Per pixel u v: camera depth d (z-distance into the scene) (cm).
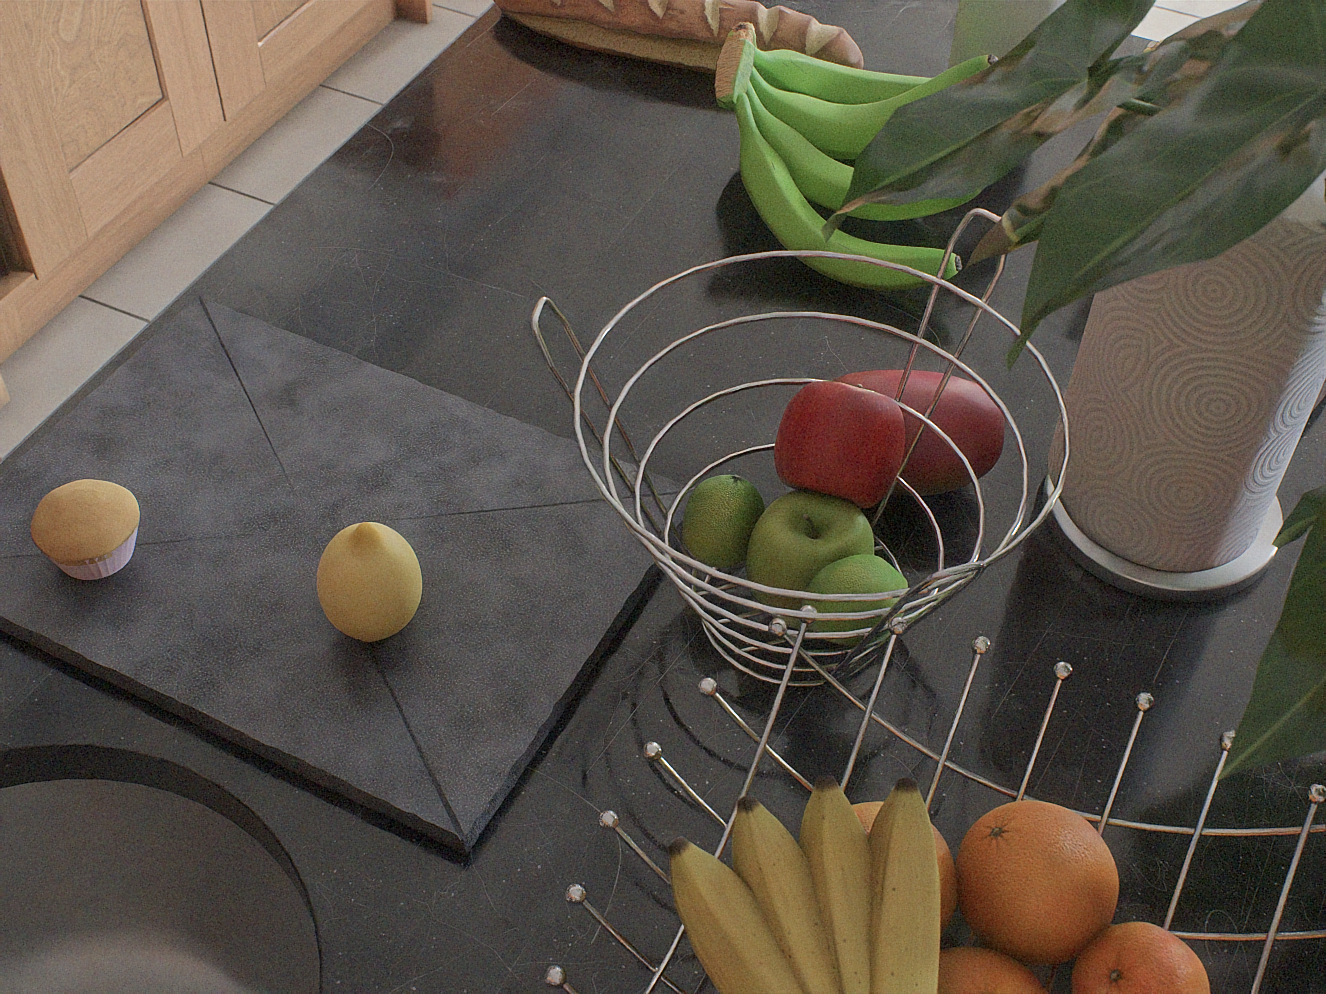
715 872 73.3
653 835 88.8
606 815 76.6
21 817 96.4
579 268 121.4
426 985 82.6
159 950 103.8
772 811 90.0
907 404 101.7
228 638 95.1
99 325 251.6
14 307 243.5
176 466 104.4
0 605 96.4
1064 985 83.4
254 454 105.3
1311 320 85.3
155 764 92.1
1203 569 100.6
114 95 239.0
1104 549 101.7
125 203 248.4
